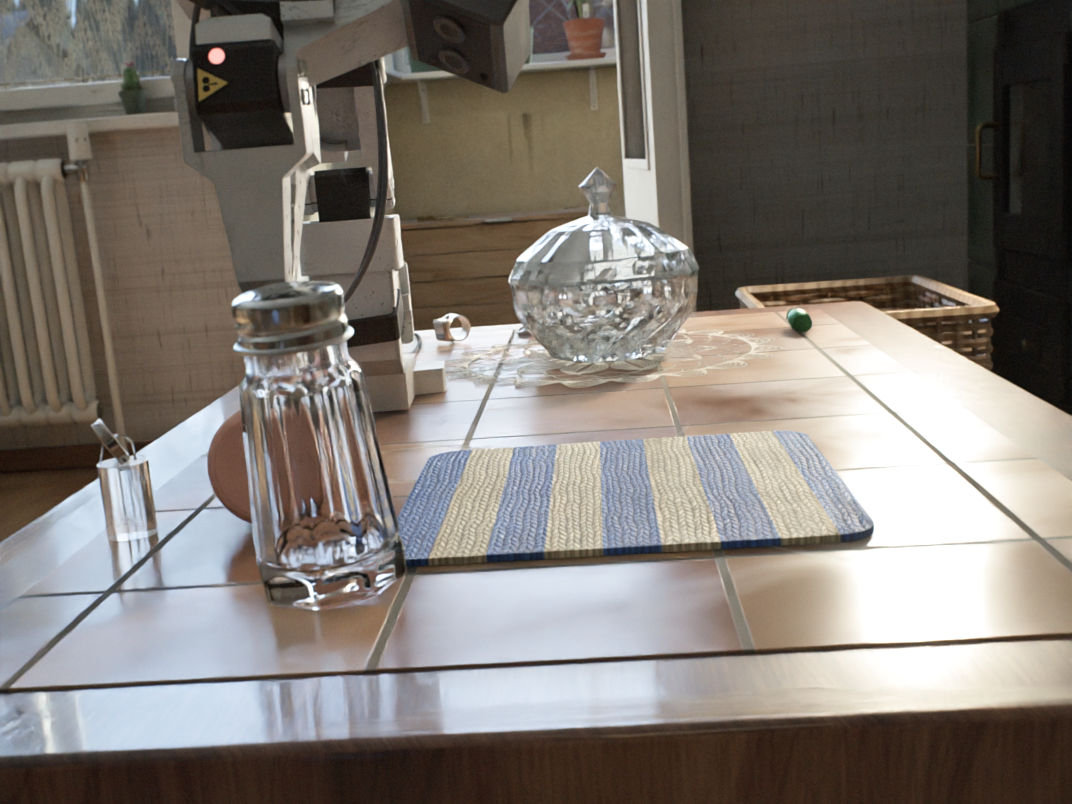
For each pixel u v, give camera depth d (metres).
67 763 0.322
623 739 0.314
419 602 0.413
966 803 0.313
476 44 0.461
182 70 0.437
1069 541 0.424
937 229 2.843
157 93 2.899
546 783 0.317
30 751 0.327
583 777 0.316
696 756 0.313
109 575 0.467
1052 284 2.286
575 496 0.515
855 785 0.313
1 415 2.923
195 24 0.457
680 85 1.934
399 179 4.846
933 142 2.803
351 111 0.675
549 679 0.347
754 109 2.805
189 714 0.342
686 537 0.450
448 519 0.496
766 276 2.882
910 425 0.607
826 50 2.772
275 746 0.320
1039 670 0.329
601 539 0.455
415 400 0.769
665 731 0.314
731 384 0.744
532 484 0.539
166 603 0.431
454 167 4.827
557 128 4.780
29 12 2.878
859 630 0.362
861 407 0.655
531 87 4.752
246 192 0.446
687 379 0.771
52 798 0.324
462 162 4.822
